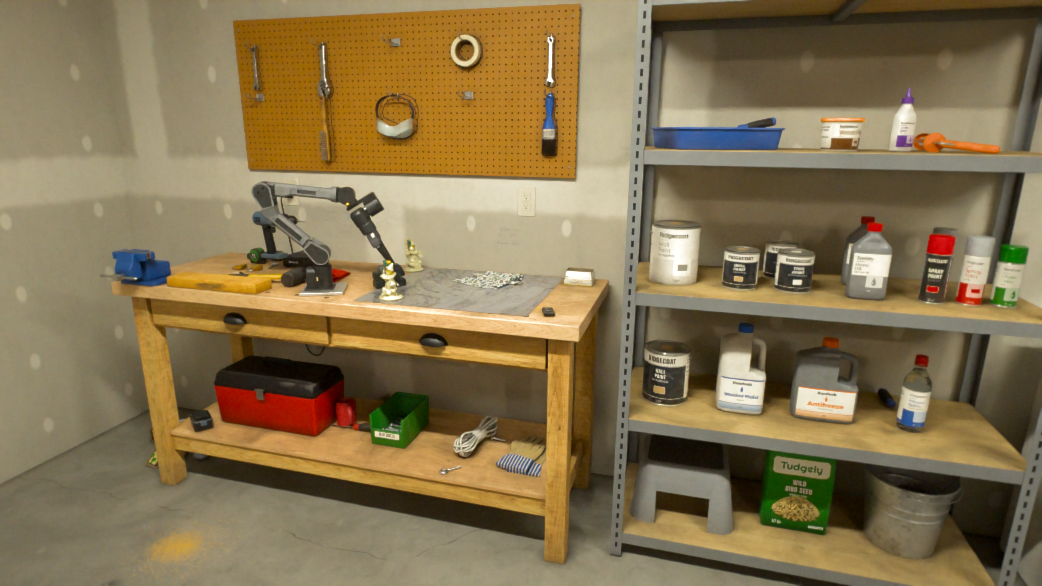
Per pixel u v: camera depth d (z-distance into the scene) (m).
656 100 2.178
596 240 2.396
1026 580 1.955
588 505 2.421
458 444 2.273
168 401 2.467
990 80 1.918
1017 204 1.925
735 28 2.051
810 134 2.096
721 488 2.078
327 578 2.017
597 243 2.397
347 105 2.527
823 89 2.052
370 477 2.259
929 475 2.085
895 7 1.846
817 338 2.253
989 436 1.895
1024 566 1.972
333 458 2.284
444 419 2.598
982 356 2.073
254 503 2.417
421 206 2.570
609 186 2.330
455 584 1.994
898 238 2.098
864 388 2.250
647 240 2.308
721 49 2.109
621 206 2.336
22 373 2.586
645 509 2.156
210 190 2.851
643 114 1.749
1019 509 1.725
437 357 2.056
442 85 2.393
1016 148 1.916
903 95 1.993
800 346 2.277
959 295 1.777
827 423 1.972
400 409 2.589
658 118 2.221
